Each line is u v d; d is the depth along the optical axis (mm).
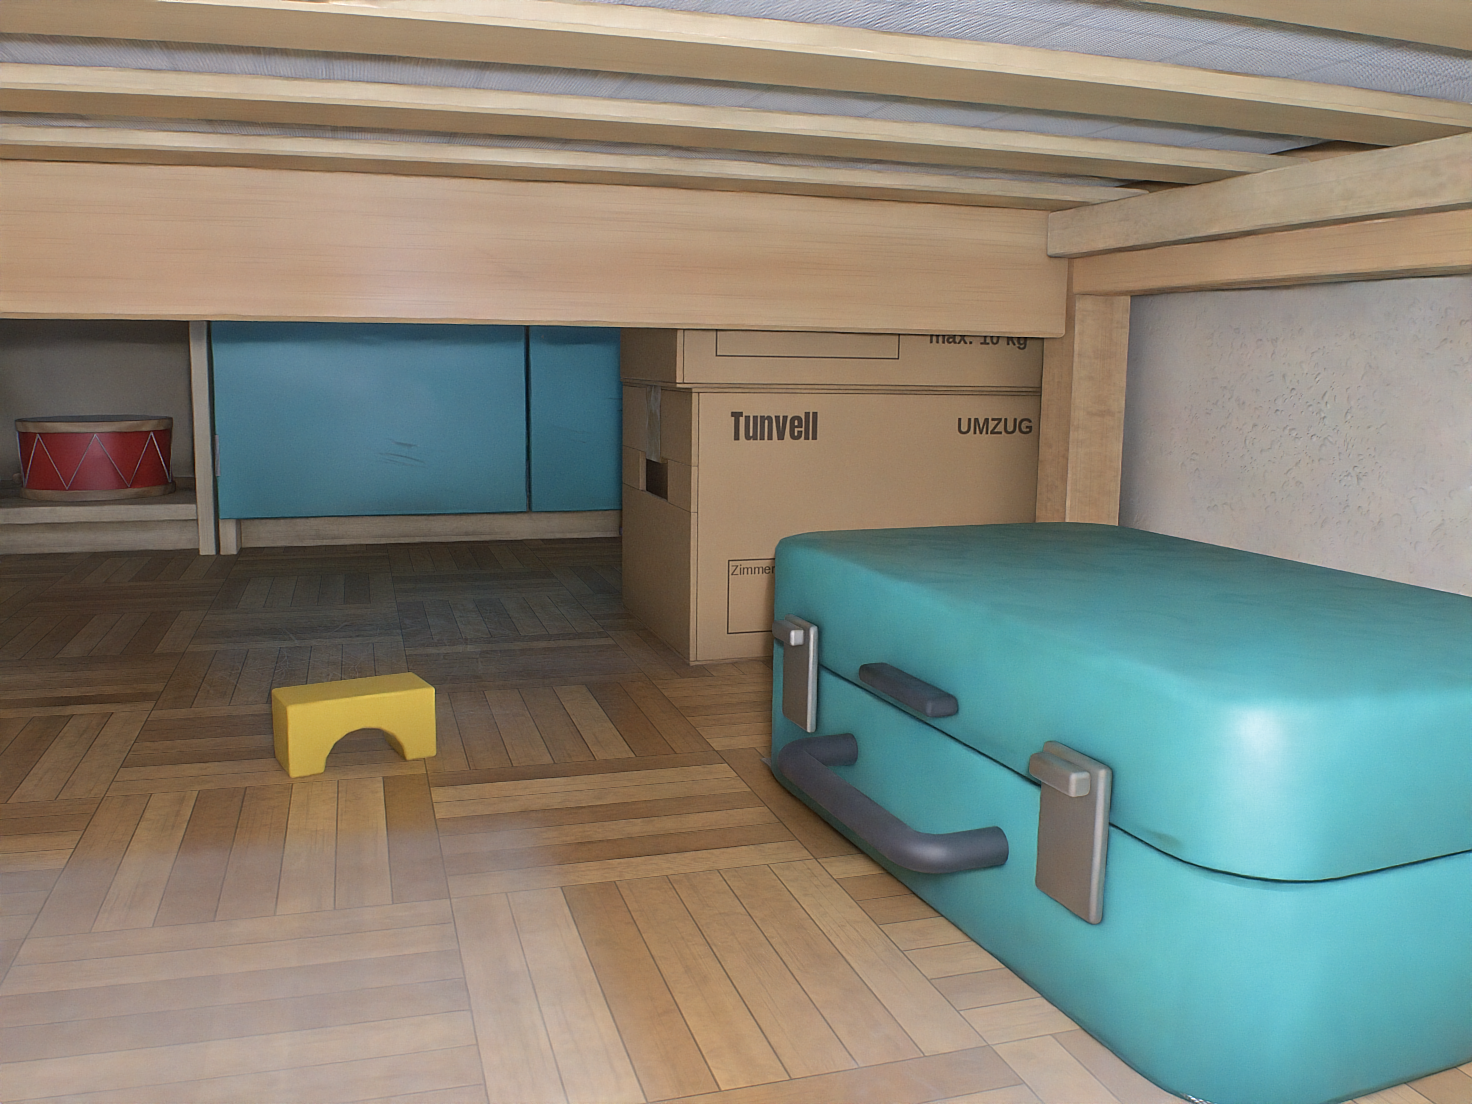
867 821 457
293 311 726
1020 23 411
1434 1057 370
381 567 1286
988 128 597
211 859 533
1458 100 501
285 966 440
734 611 896
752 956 456
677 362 859
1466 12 344
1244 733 339
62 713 744
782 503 895
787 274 813
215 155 640
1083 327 871
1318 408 727
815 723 584
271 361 1318
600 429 1436
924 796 494
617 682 843
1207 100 476
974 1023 410
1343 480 710
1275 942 343
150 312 703
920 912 494
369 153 649
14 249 677
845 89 474
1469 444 625
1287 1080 349
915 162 705
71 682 815
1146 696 366
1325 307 718
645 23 398
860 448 908
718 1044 395
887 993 429
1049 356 905
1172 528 866
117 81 481
